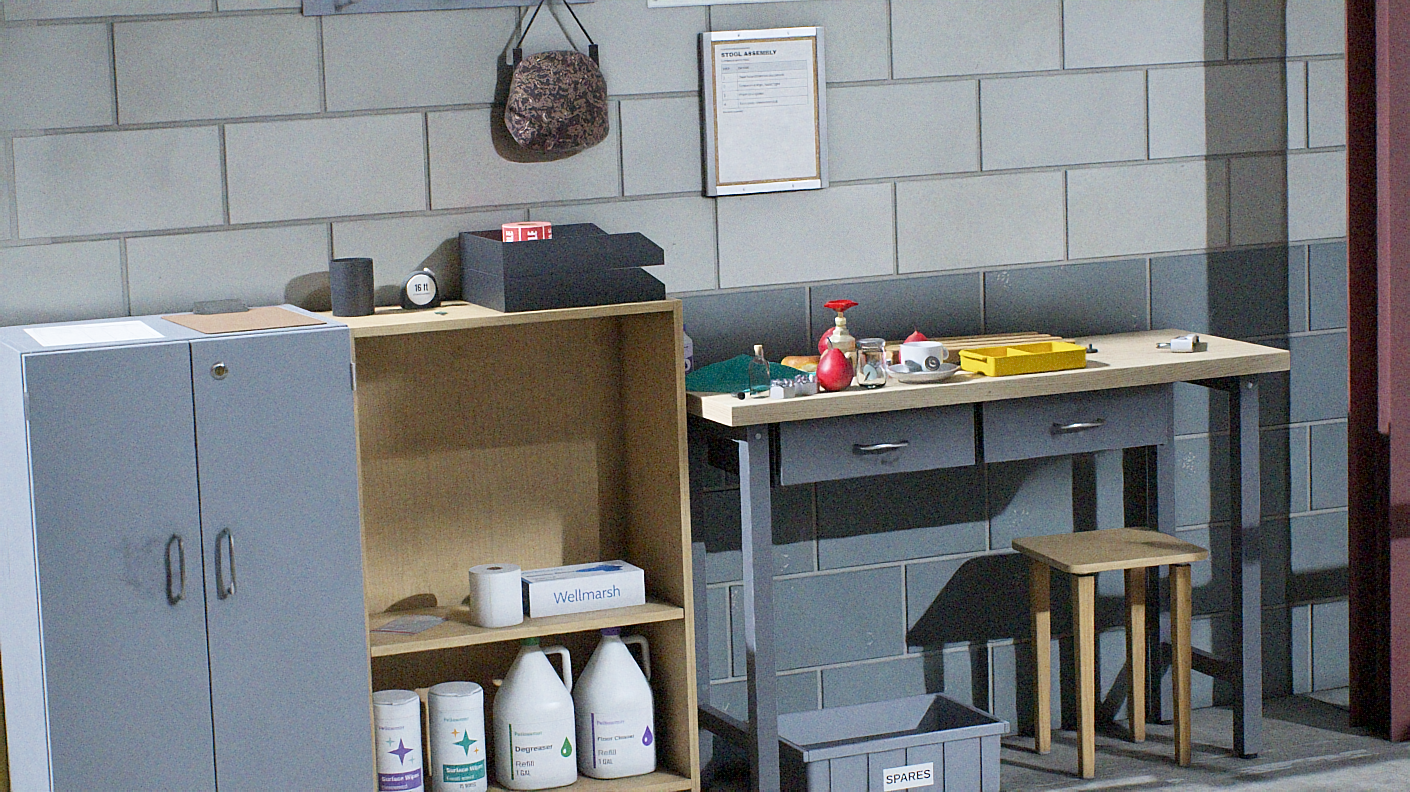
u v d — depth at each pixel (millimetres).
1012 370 6400
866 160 6704
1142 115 6947
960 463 6380
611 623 6272
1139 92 6937
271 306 6210
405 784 6244
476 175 6375
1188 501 7110
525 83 6327
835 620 6805
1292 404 7185
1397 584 6797
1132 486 7049
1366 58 6785
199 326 5905
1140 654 6883
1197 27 6975
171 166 6136
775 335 6671
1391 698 6827
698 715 6585
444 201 6356
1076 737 6979
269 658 5882
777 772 6315
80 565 5725
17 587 5879
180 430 5766
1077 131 6890
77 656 5742
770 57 6577
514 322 6117
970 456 6386
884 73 6697
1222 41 7004
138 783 5814
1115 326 6984
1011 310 6880
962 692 6946
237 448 5811
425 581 6423
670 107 6519
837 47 6648
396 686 6426
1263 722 7047
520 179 6412
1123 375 6466
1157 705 7051
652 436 6404
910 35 6710
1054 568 6998
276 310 6113
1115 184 6943
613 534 6569
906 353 6353
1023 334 6823
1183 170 7004
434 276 6366
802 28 6594
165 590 5791
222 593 5833
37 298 6066
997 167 6825
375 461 6352
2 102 5997
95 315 6113
